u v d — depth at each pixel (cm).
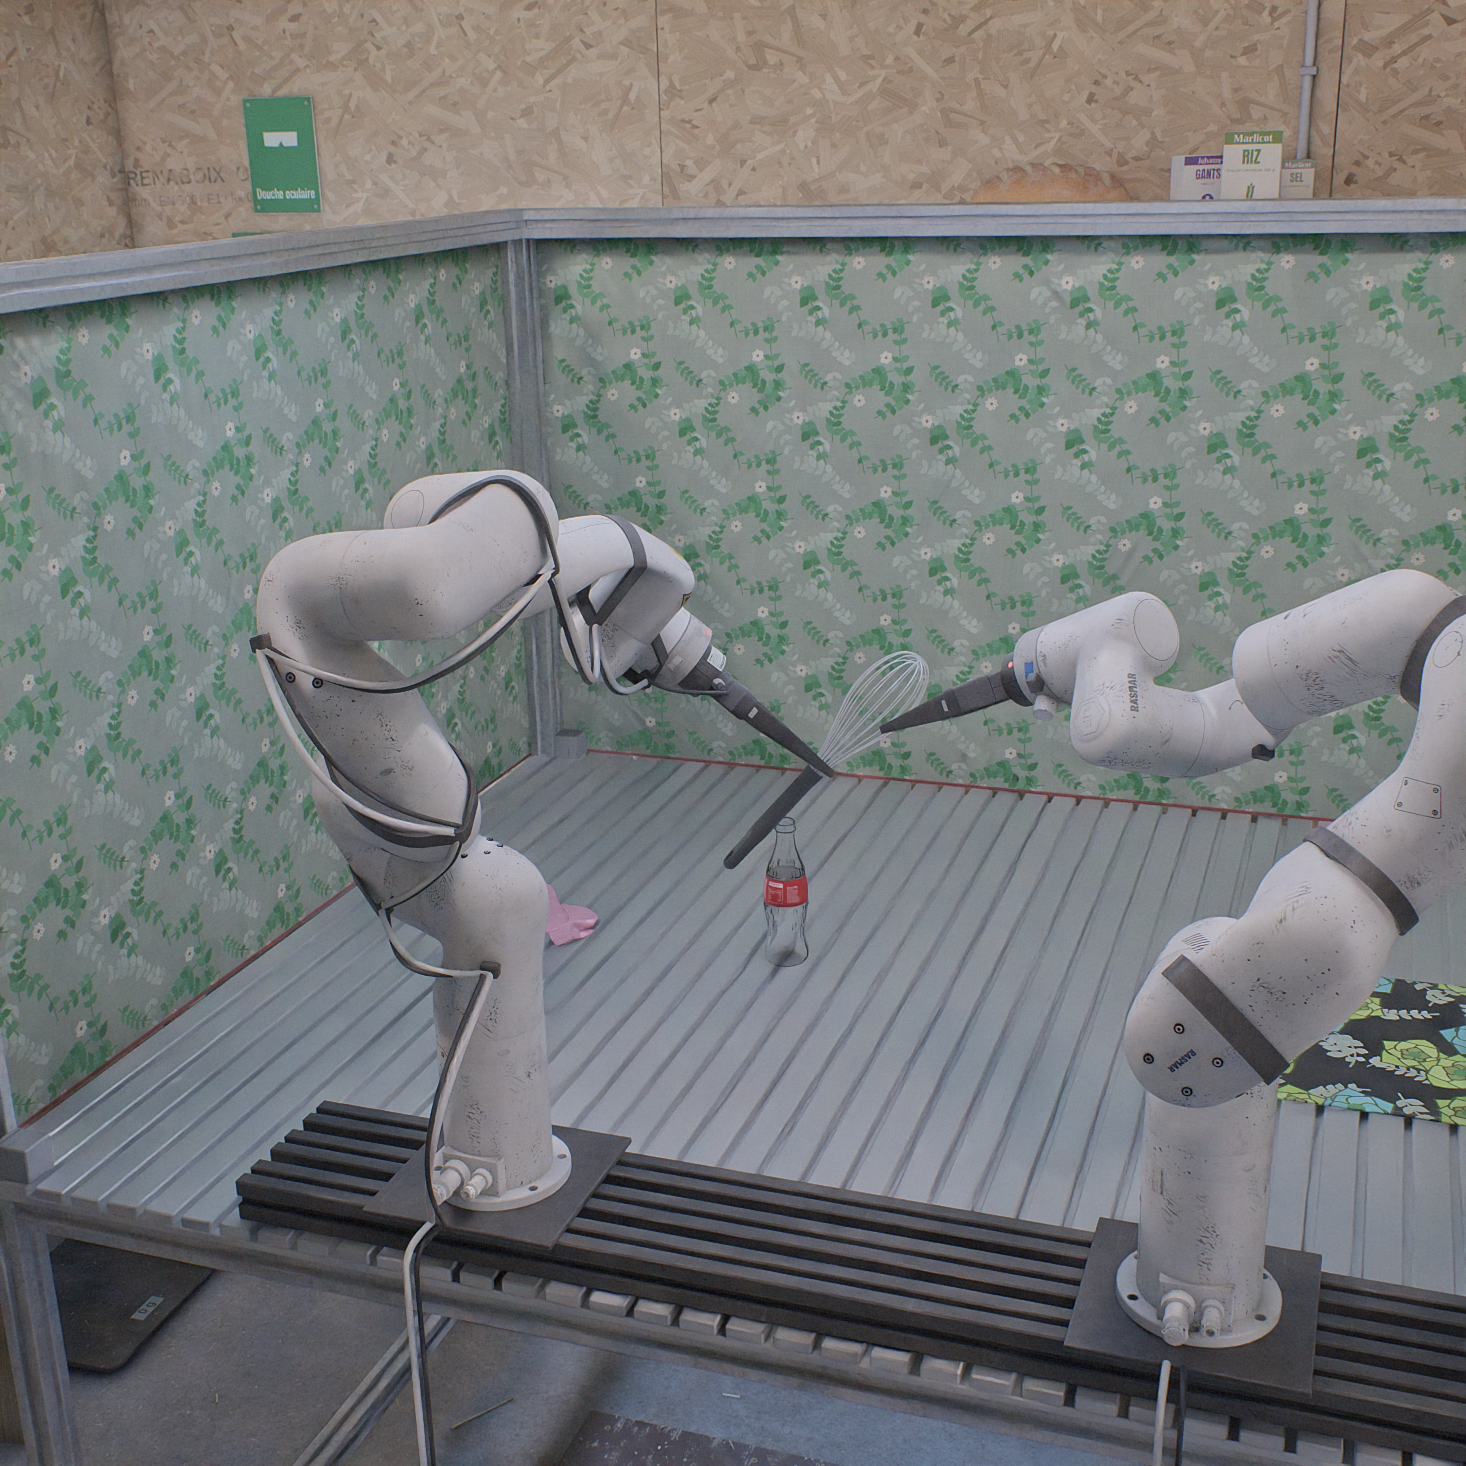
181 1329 297.0
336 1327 296.4
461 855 151.5
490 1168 156.7
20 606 175.2
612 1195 160.3
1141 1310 140.3
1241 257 232.6
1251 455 239.6
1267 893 122.4
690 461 266.4
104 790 189.3
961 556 257.0
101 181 353.8
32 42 333.1
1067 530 250.8
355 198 345.3
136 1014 197.5
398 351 237.8
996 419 249.4
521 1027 154.6
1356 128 285.2
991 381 248.1
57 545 179.4
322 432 222.4
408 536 134.4
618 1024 200.2
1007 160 303.9
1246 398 237.6
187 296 195.5
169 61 349.4
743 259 254.5
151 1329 293.4
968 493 253.9
